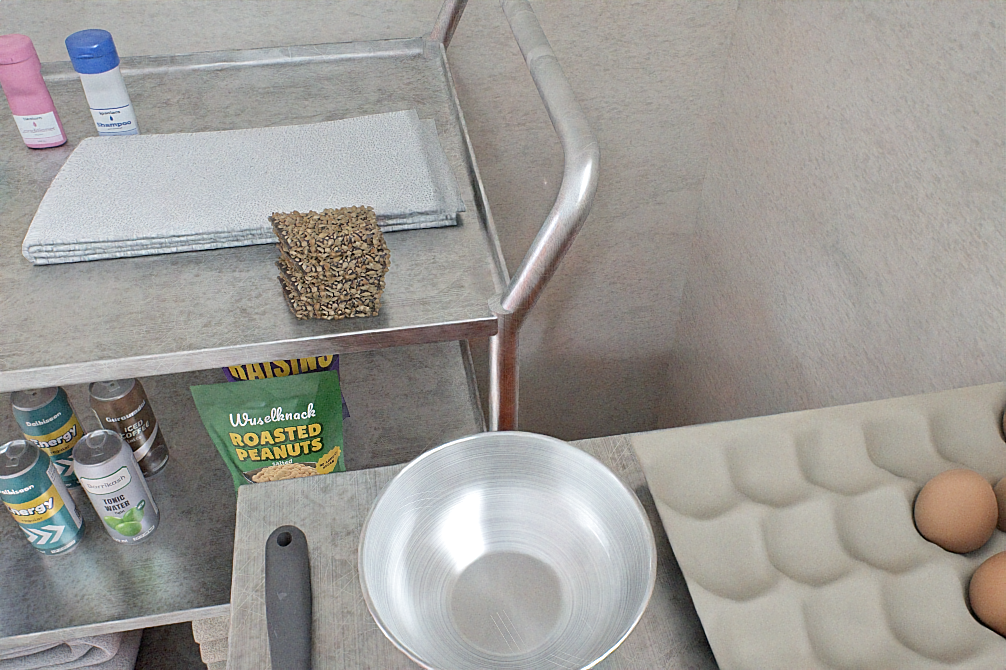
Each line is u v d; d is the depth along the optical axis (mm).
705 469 541
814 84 915
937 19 710
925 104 737
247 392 805
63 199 725
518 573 500
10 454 804
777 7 976
